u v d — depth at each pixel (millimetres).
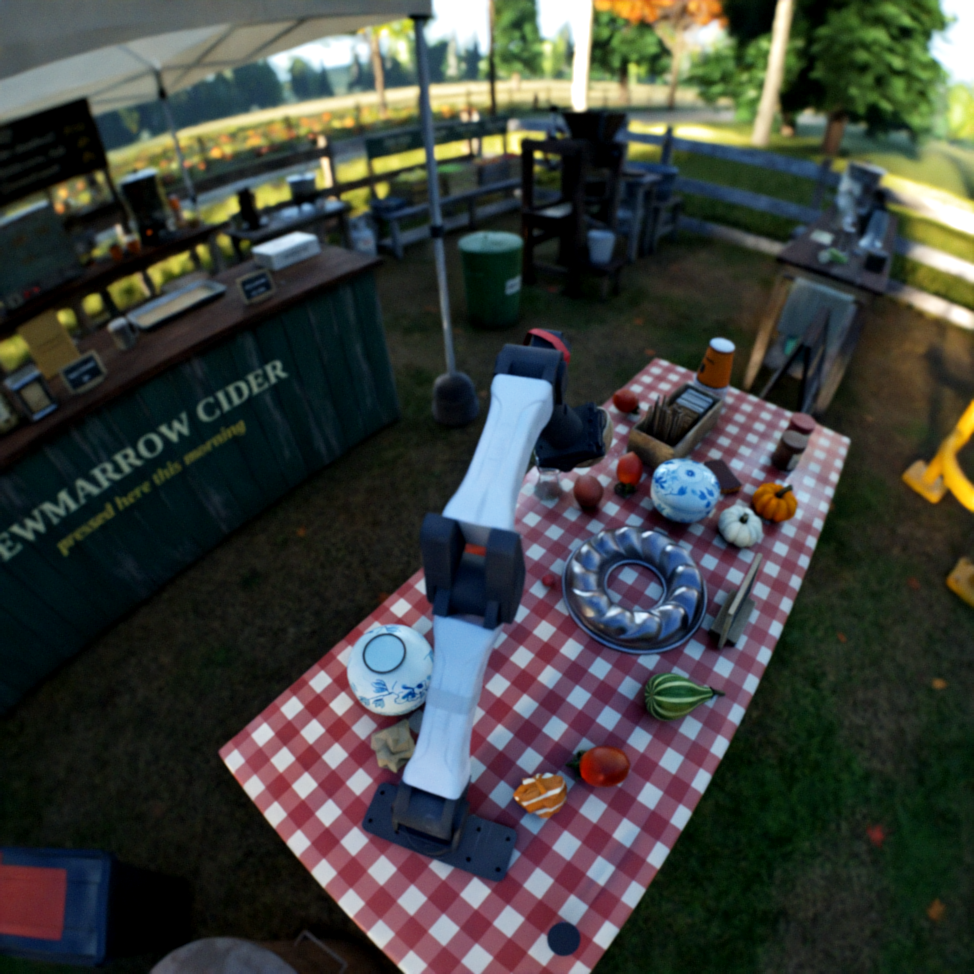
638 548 845
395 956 461
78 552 1503
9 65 602
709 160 8399
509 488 452
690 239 4901
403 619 792
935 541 1936
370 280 2037
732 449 1065
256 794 593
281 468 2143
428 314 3564
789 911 1055
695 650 734
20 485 1244
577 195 3152
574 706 683
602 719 667
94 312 4265
